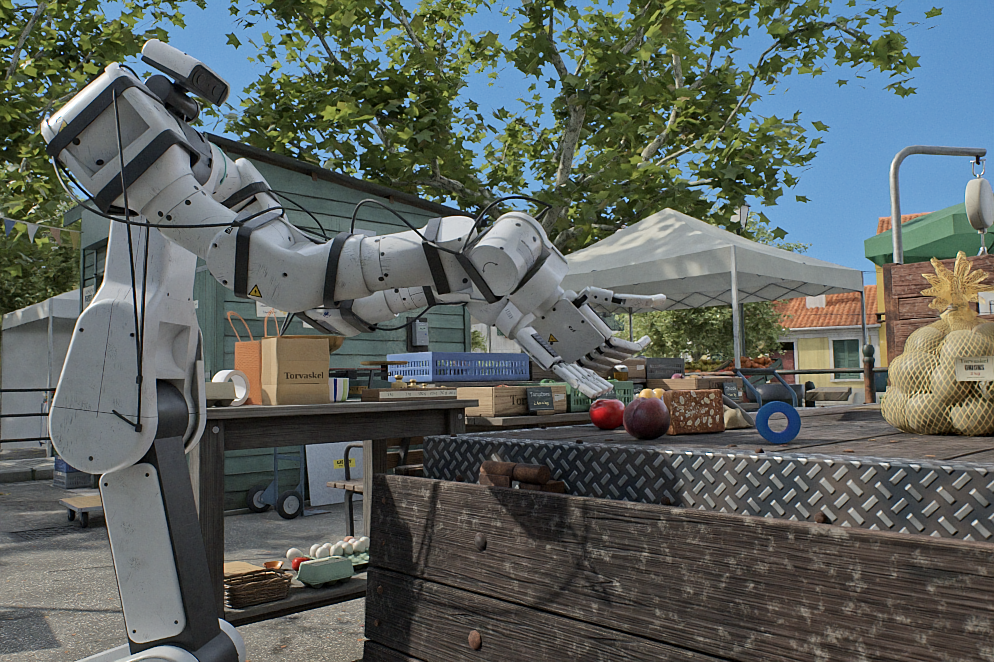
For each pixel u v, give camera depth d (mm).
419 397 2620
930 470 701
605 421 1293
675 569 792
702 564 771
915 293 2497
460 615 1016
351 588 2394
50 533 5133
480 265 1045
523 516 951
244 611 2161
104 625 3079
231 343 5816
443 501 1060
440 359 3127
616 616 839
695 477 874
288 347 2344
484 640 980
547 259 1069
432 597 1059
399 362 2866
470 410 2956
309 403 2373
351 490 3818
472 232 1041
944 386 1023
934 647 618
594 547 869
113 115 1062
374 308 1385
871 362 4805
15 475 8221
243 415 2150
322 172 6385
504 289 1050
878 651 647
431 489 1081
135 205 1077
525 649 929
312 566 2373
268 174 6096
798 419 964
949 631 611
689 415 1159
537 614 921
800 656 693
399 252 1076
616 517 851
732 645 740
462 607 1015
